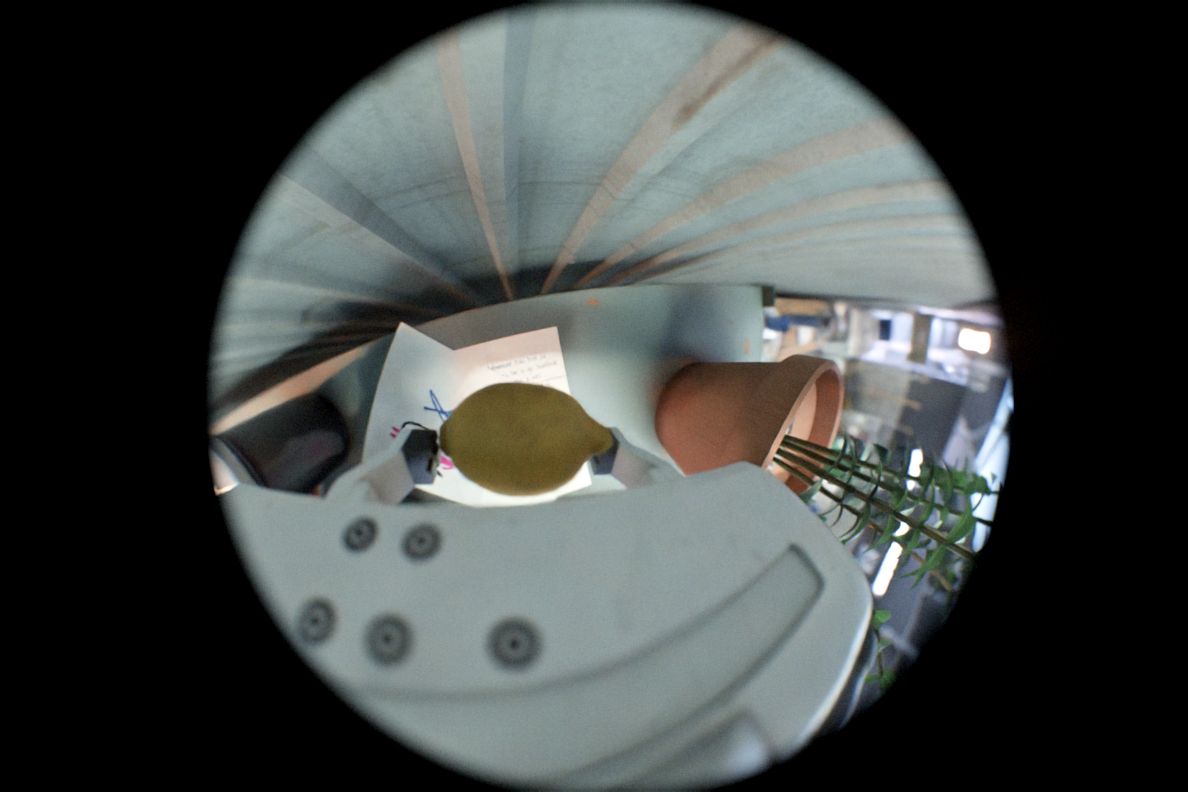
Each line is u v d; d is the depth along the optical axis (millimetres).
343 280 113
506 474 66
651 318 220
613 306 201
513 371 184
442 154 57
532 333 181
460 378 167
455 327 155
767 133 58
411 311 335
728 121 57
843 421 2408
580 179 112
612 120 62
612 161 96
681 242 277
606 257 330
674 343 239
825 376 150
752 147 72
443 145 52
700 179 116
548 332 186
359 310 202
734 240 261
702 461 162
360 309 201
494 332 169
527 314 175
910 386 1809
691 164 99
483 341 167
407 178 60
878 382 2345
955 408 1104
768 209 151
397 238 100
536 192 117
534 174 97
